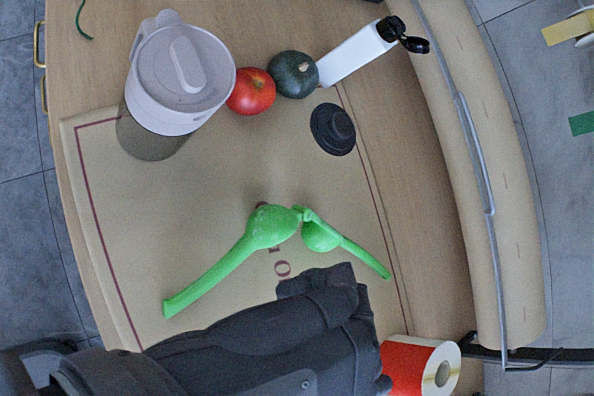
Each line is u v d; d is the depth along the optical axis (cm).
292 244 46.9
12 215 99.7
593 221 42.8
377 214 55.1
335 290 12.6
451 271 63.6
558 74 42.5
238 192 44.2
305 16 54.0
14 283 97.1
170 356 9.9
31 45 106.3
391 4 49.6
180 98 26.7
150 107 26.3
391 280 54.9
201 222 41.3
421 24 45.7
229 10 47.0
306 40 53.2
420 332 57.4
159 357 9.9
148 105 26.1
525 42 45.9
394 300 54.8
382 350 50.8
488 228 44.0
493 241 44.1
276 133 48.0
